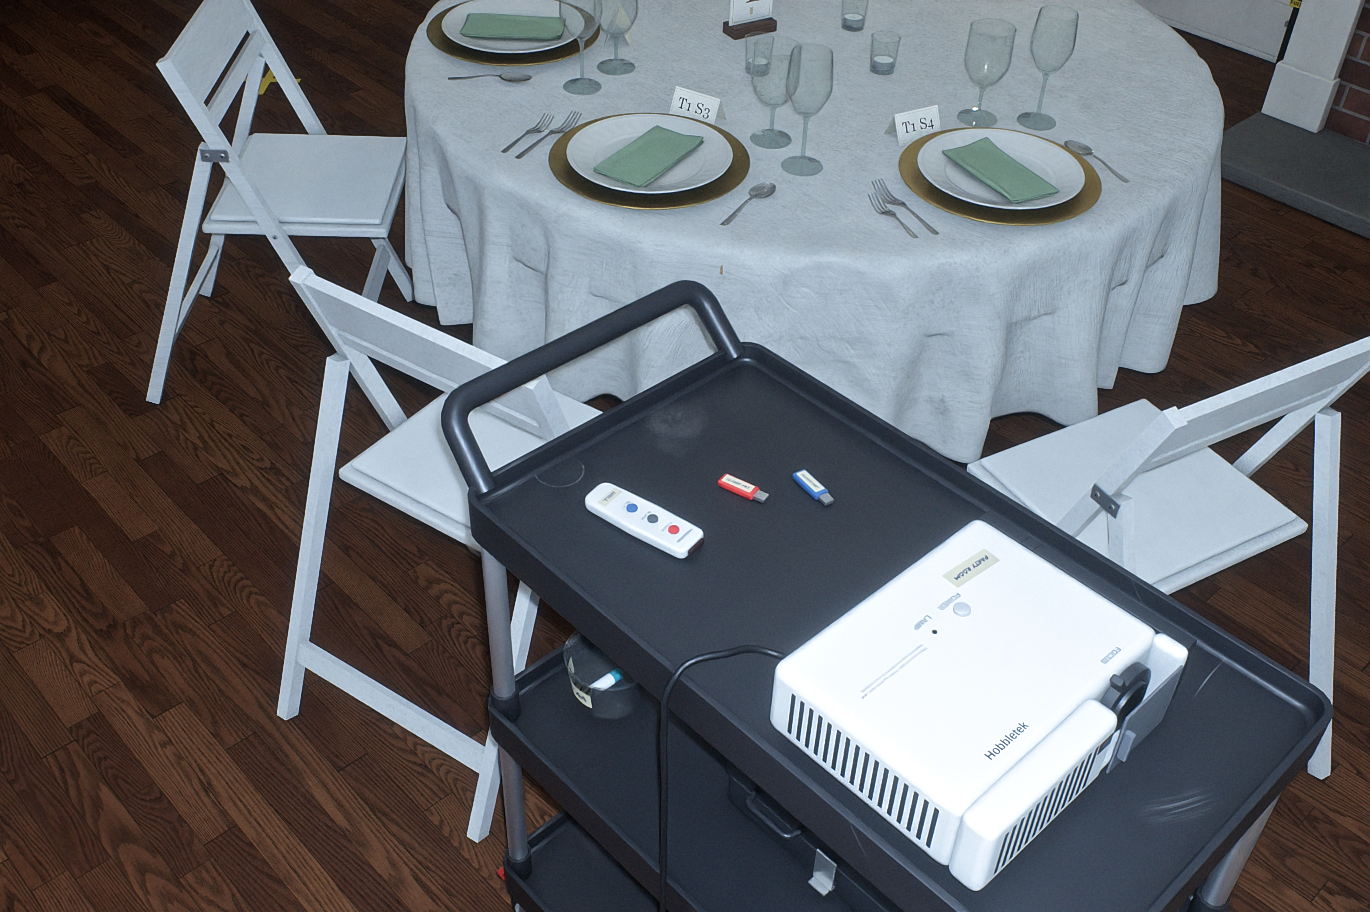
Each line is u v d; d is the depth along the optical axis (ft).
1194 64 8.588
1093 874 3.761
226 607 8.188
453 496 6.844
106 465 9.139
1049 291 7.131
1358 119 13.017
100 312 10.501
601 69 8.328
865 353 7.053
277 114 13.142
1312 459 9.627
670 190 7.009
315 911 6.666
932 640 3.967
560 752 5.391
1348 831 7.231
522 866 6.138
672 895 4.891
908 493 4.960
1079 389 7.556
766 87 8.213
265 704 7.635
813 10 9.153
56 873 6.777
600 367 7.661
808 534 4.775
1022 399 7.731
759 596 4.535
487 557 4.916
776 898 4.926
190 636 8.002
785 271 6.734
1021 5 9.346
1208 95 8.268
